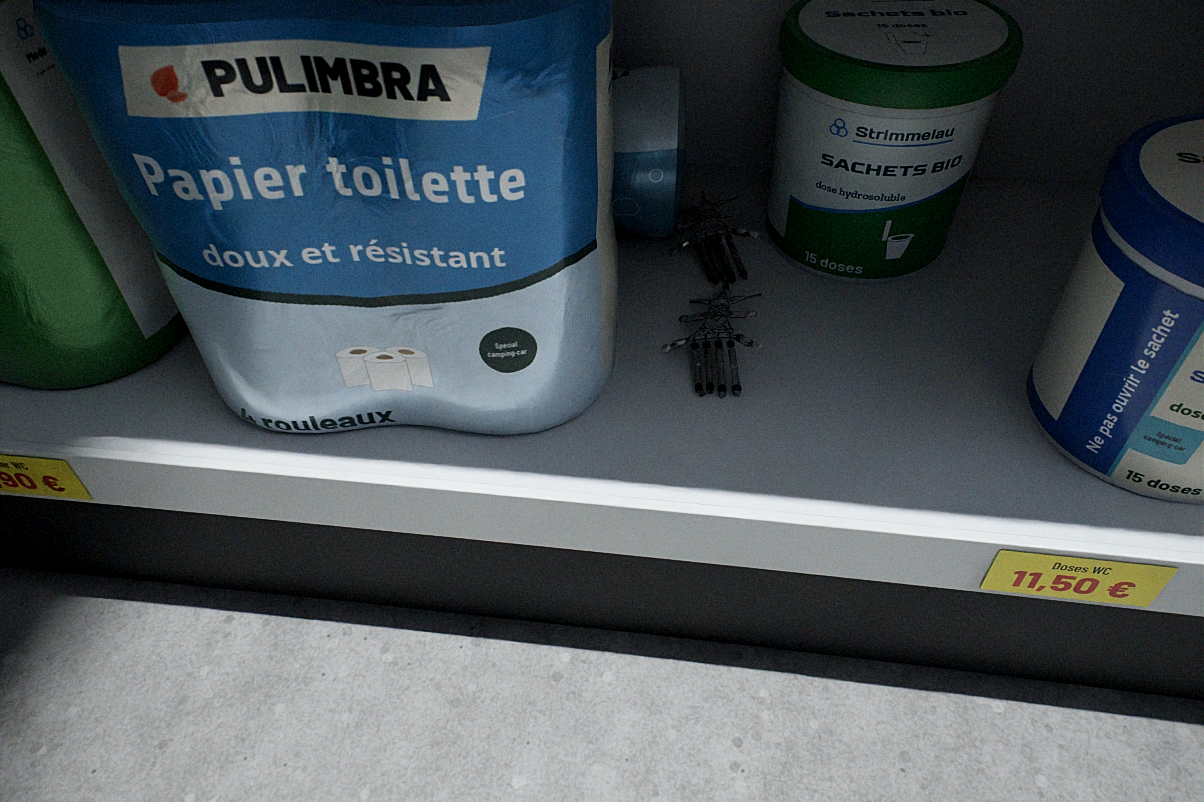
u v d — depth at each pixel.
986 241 0.527
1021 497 0.386
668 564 0.442
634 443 0.412
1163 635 0.427
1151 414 0.356
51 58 0.361
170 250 0.349
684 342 0.449
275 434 0.420
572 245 0.351
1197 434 0.352
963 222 0.542
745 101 0.564
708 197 0.568
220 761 0.448
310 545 0.474
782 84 0.467
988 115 0.444
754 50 0.540
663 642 0.491
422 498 0.396
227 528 0.473
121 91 0.294
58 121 0.369
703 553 0.397
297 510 0.416
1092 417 0.378
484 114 0.295
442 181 0.313
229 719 0.464
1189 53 0.511
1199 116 0.367
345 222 0.333
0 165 0.360
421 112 0.295
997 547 0.366
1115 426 0.371
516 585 0.476
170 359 0.461
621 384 0.442
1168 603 0.377
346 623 0.503
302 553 0.481
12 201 0.371
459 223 0.326
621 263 0.517
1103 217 0.355
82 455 0.408
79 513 0.481
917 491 0.389
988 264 0.510
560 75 0.297
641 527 0.390
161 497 0.423
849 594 0.439
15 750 0.455
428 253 0.340
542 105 0.300
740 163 0.596
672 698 0.467
